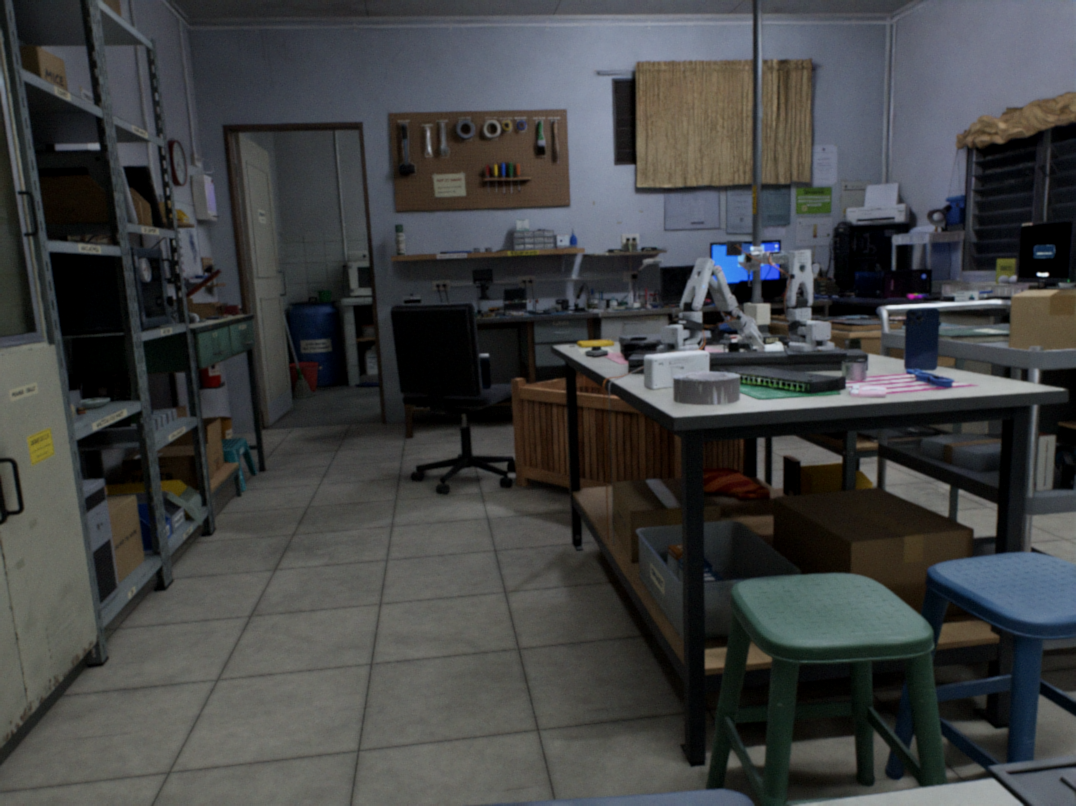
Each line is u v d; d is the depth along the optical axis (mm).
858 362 1816
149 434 2676
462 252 5331
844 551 1752
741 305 5223
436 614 2443
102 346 3179
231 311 4169
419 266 5503
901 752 1382
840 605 1343
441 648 2220
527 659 2135
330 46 5201
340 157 7885
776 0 5235
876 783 1570
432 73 5309
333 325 7729
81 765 1749
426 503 3633
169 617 2510
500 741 1768
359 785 1637
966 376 1778
